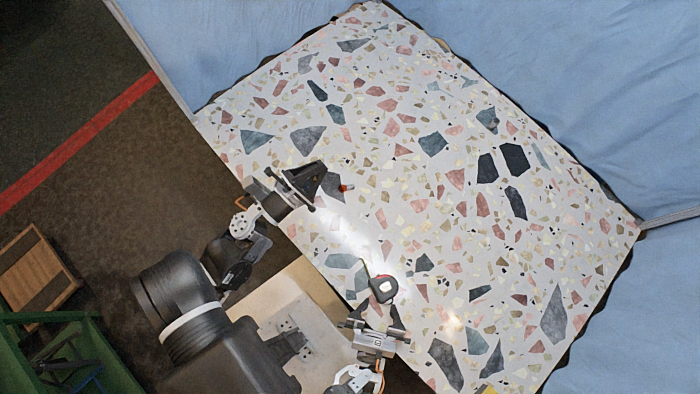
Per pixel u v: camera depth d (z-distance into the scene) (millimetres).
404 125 997
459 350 789
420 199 920
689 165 709
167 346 372
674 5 555
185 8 703
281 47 1059
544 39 812
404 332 718
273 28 969
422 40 1122
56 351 1243
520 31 843
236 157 942
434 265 860
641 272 788
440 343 794
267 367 392
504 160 973
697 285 604
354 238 877
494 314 821
